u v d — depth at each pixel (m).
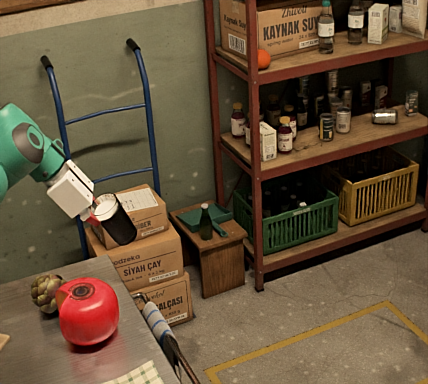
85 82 2.635
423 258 3.108
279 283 3.017
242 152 2.831
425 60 3.352
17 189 2.712
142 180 2.952
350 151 2.833
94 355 1.405
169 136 2.912
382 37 2.710
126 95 2.737
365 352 2.590
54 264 2.949
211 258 2.861
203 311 2.876
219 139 2.987
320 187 3.114
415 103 3.038
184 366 1.444
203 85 2.871
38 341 1.451
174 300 2.729
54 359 1.398
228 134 2.997
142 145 2.874
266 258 2.958
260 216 2.777
